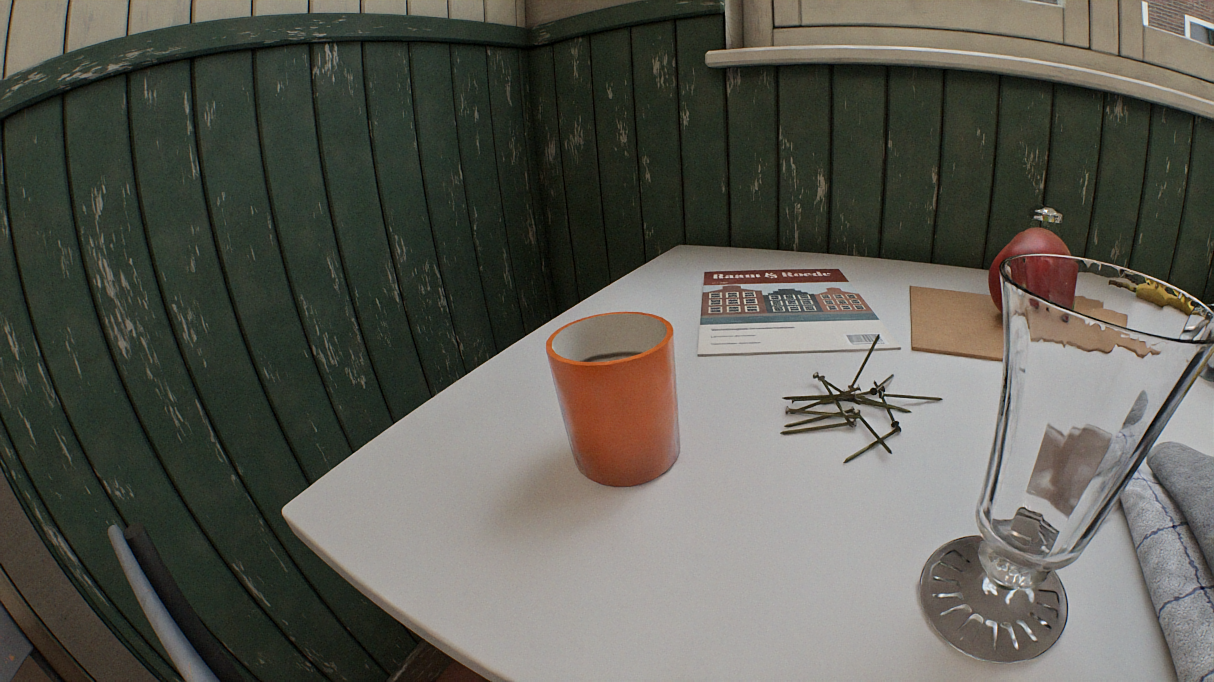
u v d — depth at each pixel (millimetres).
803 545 258
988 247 754
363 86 543
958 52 608
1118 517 242
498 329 941
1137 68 584
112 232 234
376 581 219
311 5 411
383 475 307
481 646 193
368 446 338
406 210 680
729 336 512
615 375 266
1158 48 547
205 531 370
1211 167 529
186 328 354
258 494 459
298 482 526
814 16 762
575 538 264
